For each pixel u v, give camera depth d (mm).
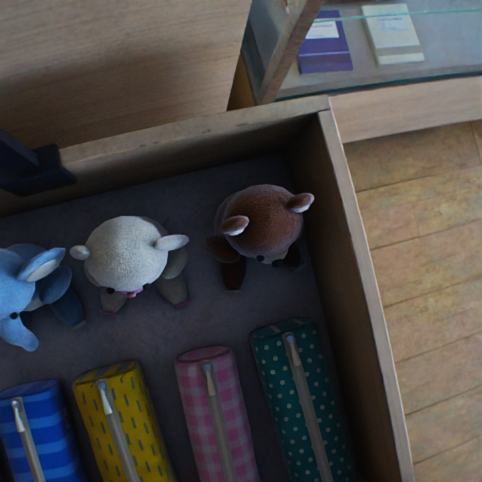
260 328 494
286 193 375
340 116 791
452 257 1174
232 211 370
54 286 402
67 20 303
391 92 700
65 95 432
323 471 431
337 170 372
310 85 657
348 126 884
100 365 473
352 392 461
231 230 348
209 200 498
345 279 406
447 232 1176
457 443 1147
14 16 277
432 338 1153
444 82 697
